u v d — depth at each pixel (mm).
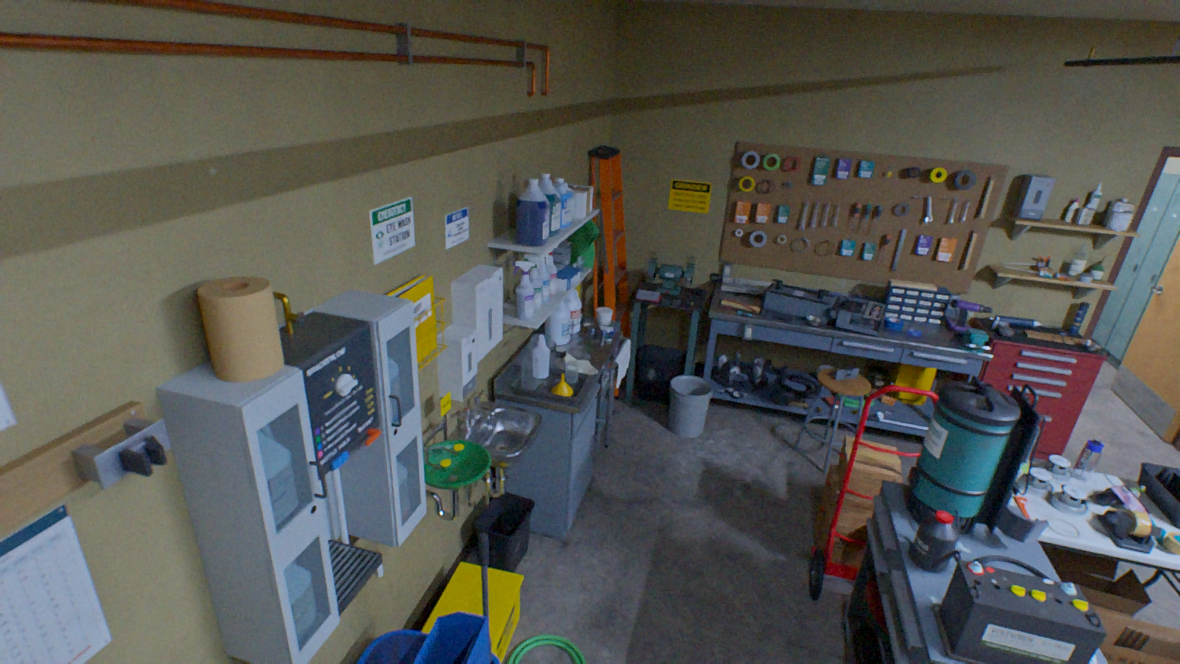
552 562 3207
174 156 1240
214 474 1338
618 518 3549
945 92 4061
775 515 3656
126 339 1202
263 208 1488
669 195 4810
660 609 2971
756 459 4175
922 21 3950
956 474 2210
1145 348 5123
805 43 4172
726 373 4845
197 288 1342
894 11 3970
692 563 3260
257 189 1461
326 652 2065
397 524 1952
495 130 2711
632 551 3314
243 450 1282
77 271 1093
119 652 1299
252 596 1474
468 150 2489
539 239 2775
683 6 4287
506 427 3000
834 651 2812
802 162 4436
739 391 4642
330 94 1652
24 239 1005
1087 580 3097
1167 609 3165
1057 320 4396
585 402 3185
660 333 5277
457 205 2472
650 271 4533
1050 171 4069
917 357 4034
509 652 2707
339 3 1630
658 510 3634
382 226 1983
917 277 4519
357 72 1746
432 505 2695
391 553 2399
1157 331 5011
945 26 3927
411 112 2044
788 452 4276
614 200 4672
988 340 4201
